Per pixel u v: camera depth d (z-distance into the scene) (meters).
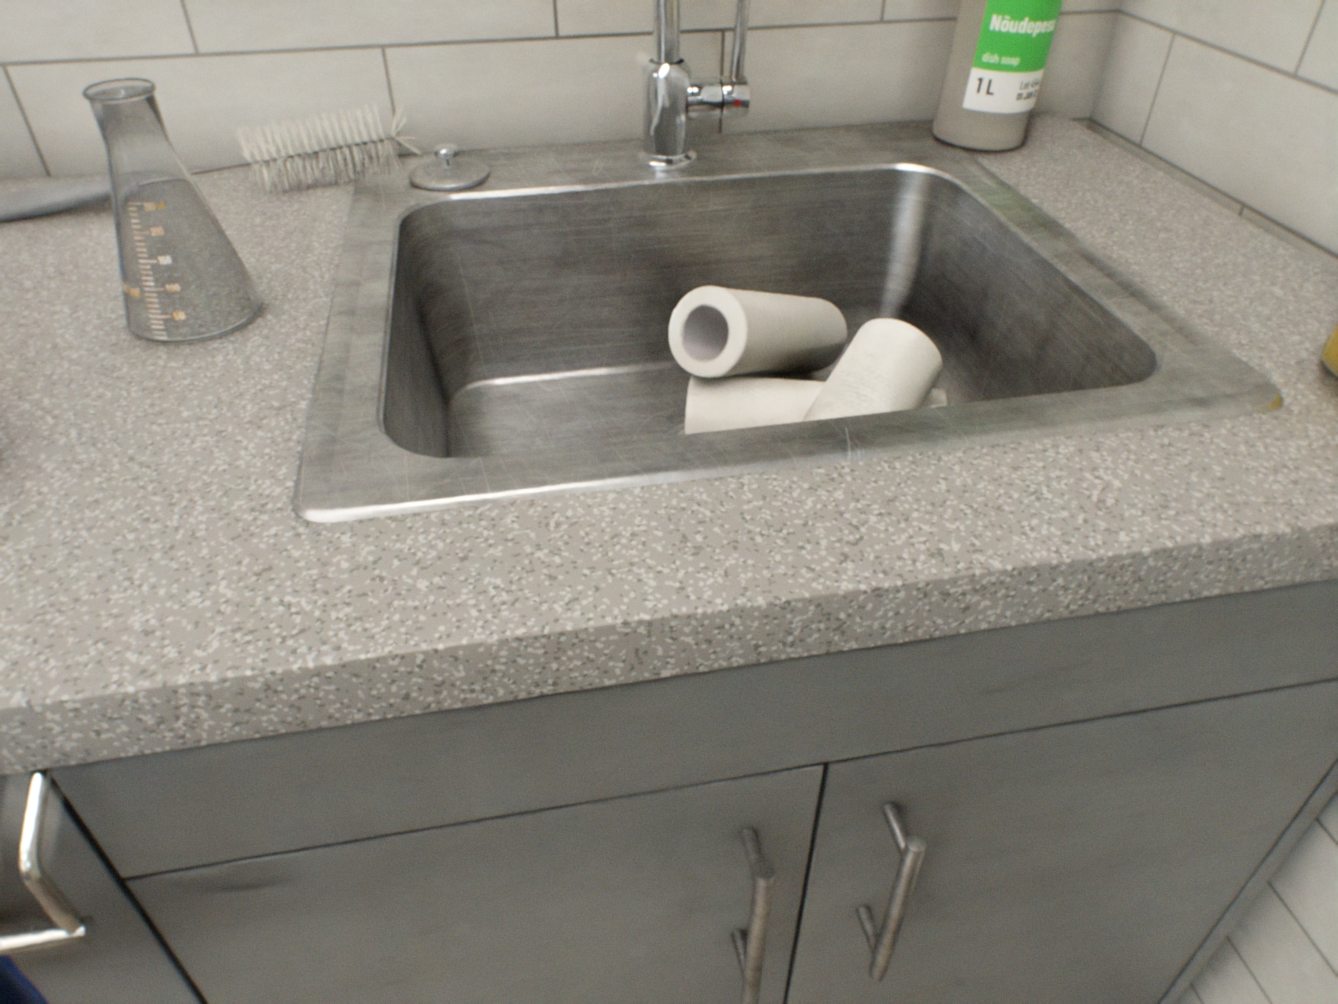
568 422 0.812
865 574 0.412
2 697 0.360
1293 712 0.619
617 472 0.465
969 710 0.548
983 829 0.639
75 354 0.568
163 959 0.552
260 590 0.406
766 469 0.472
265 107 0.811
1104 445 0.489
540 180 0.791
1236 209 0.783
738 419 0.721
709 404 0.723
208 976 0.572
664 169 0.808
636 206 0.798
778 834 0.593
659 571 0.415
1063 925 0.761
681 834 0.573
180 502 0.454
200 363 0.559
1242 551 0.439
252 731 0.390
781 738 0.531
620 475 0.463
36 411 0.518
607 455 0.479
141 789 0.458
